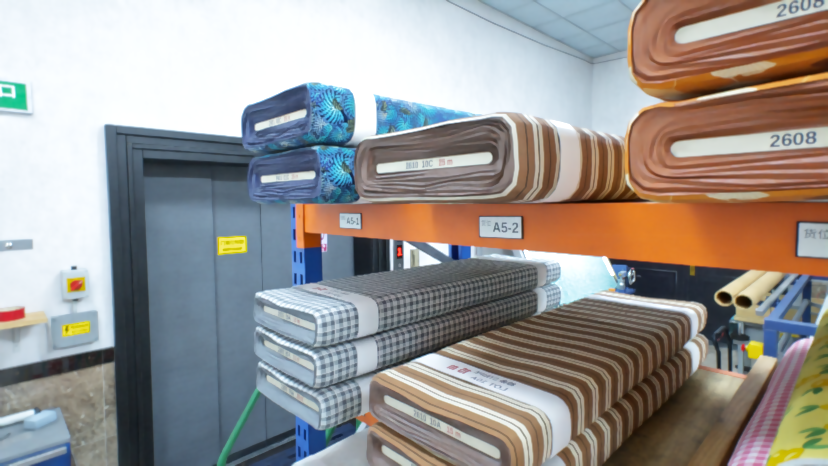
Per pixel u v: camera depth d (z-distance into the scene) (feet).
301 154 2.194
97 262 7.548
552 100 18.308
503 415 1.516
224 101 8.953
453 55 13.859
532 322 2.667
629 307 3.015
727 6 0.944
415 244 3.981
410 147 1.643
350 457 2.915
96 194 7.513
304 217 3.097
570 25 16.900
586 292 14.930
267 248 10.693
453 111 2.742
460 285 2.873
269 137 2.407
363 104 2.222
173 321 9.160
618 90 20.078
